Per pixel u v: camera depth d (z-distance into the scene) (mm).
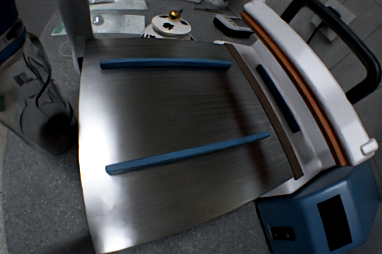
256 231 184
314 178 175
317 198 123
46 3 692
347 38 91
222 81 183
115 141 114
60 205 131
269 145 162
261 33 163
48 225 116
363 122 233
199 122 146
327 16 100
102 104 124
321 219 116
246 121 166
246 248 170
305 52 129
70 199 138
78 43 153
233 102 173
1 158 687
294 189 151
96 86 129
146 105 137
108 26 272
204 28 377
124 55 156
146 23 313
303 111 204
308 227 120
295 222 134
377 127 205
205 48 206
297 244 130
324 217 114
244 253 166
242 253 166
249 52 252
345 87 260
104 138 112
